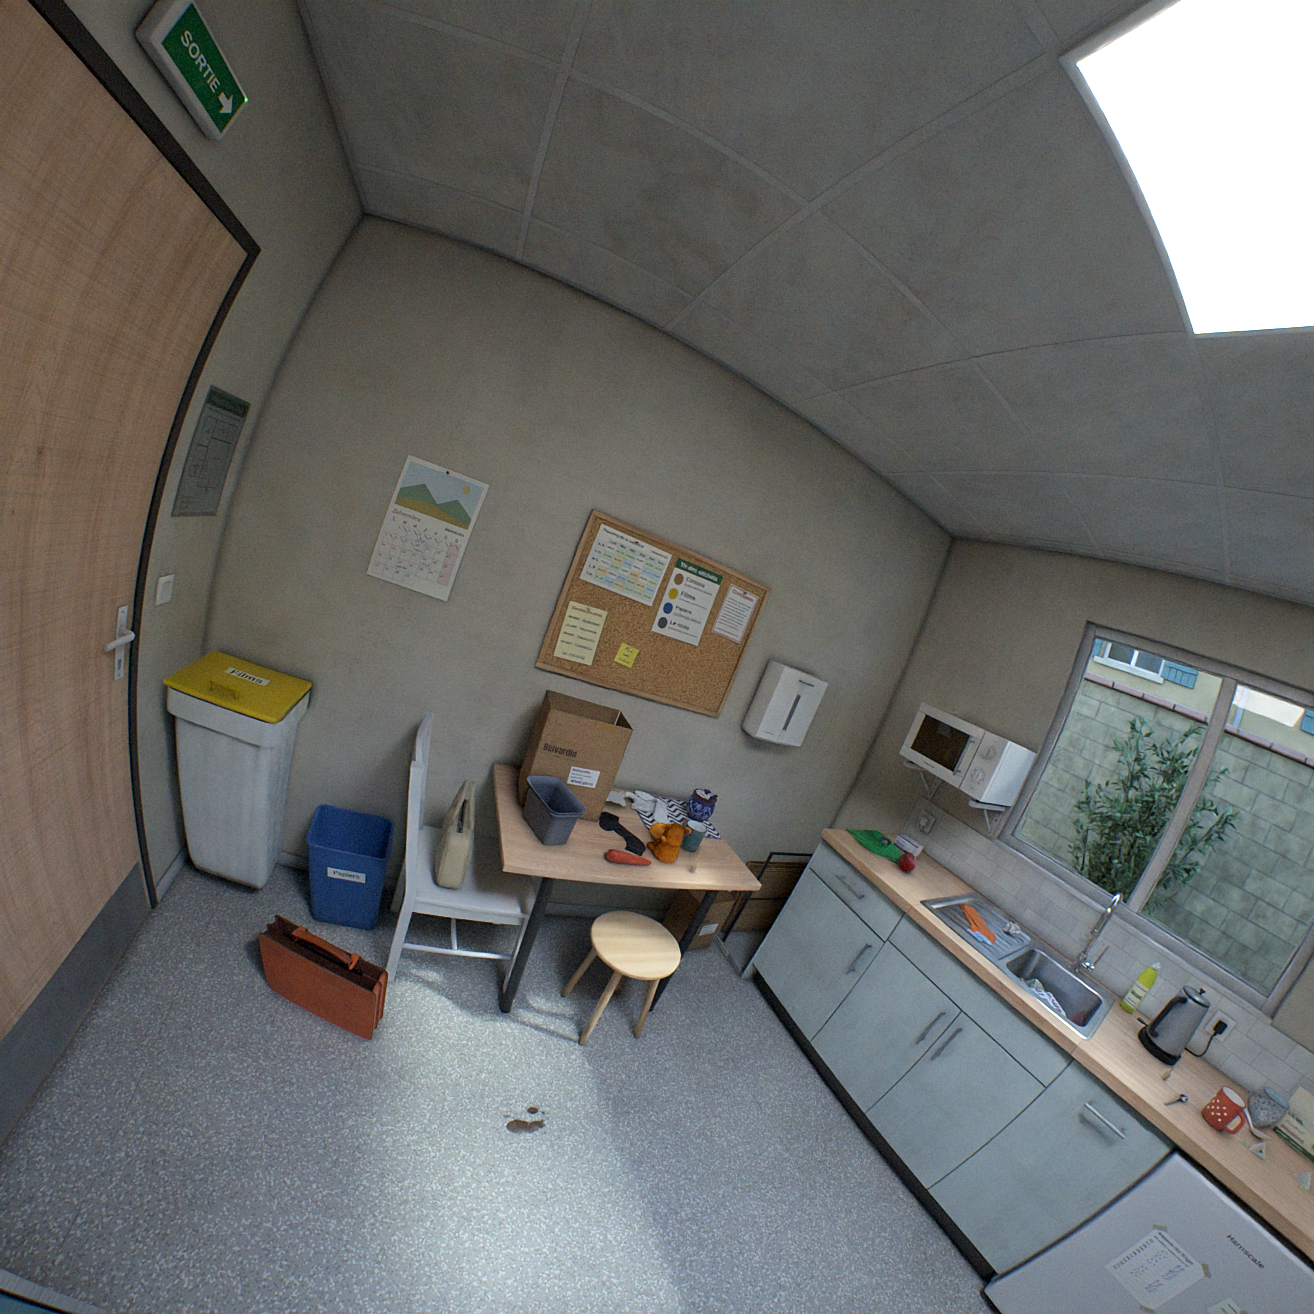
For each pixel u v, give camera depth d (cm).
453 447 137.8
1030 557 190.9
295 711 121.2
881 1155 107.8
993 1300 42.9
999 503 169.2
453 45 37.3
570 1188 79.5
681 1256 64.6
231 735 100.2
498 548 153.2
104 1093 33.9
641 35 36.2
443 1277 42.5
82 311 27.5
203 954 88.1
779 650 208.8
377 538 136.1
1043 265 55.9
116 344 38.0
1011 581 198.5
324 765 146.5
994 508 176.2
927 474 179.7
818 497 195.4
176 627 96.6
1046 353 78.9
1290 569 69.5
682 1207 81.2
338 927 135.2
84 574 51.0
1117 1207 39.2
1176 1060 60.9
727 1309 49.7
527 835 135.7
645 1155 97.8
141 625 77.5
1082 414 90.2
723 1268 62.0
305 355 107.6
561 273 127.7
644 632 181.0
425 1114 85.6
